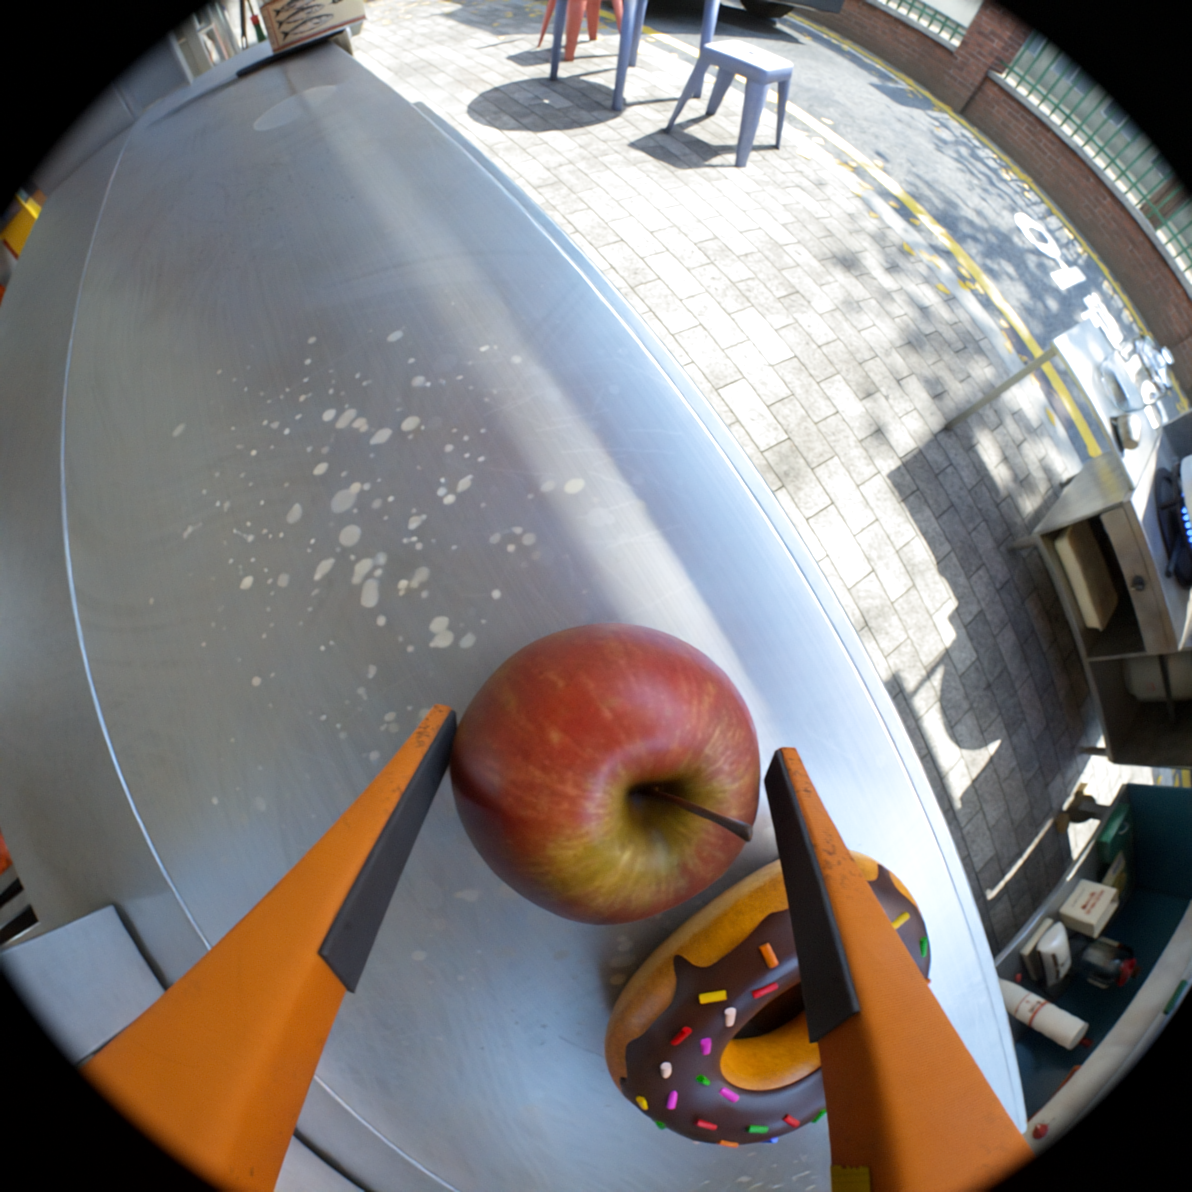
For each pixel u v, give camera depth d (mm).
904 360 1266
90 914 85
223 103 183
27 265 146
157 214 155
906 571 1141
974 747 1080
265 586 129
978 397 1280
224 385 139
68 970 58
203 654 124
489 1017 113
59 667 115
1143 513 675
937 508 1183
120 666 119
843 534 1141
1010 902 1008
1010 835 1045
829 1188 96
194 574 128
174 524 129
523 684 79
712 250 1272
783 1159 102
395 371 144
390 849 62
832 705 137
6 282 180
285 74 190
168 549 128
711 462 146
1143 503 681
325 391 141
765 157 1417
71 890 97
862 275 1321
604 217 1266
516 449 142
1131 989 501
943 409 1249
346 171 162
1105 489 843
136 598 124
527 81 1445
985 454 1239
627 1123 106
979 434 1251
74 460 129
